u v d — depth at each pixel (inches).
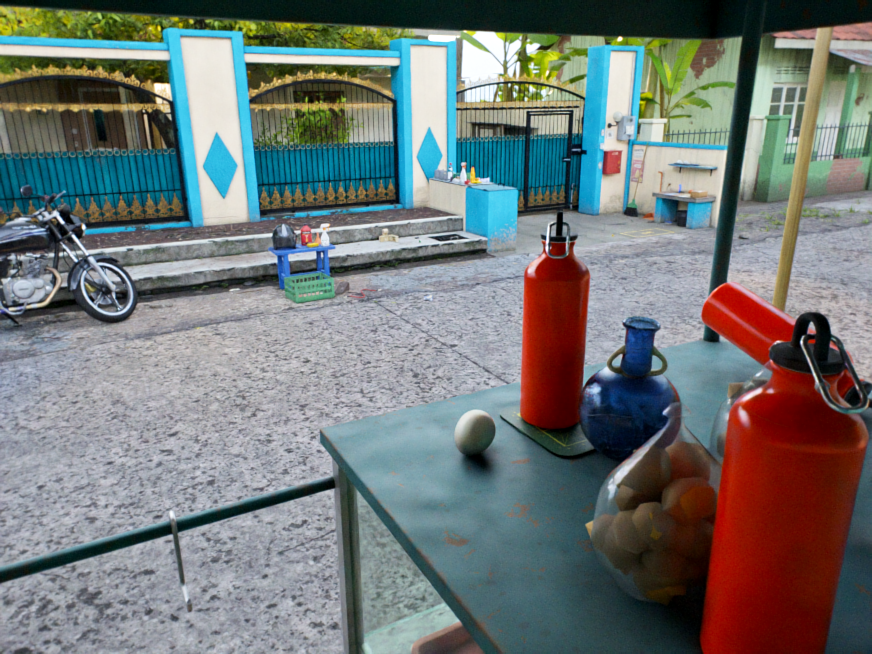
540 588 20.86
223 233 311.40
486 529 23.72
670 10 45.80
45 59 323.32
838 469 14.88
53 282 224.99
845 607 20.11
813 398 15.14
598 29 43.51
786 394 15.40
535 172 434.39
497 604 20.21
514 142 419.95
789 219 79.96
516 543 22.96
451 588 20.89
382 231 327.91
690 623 19.48
